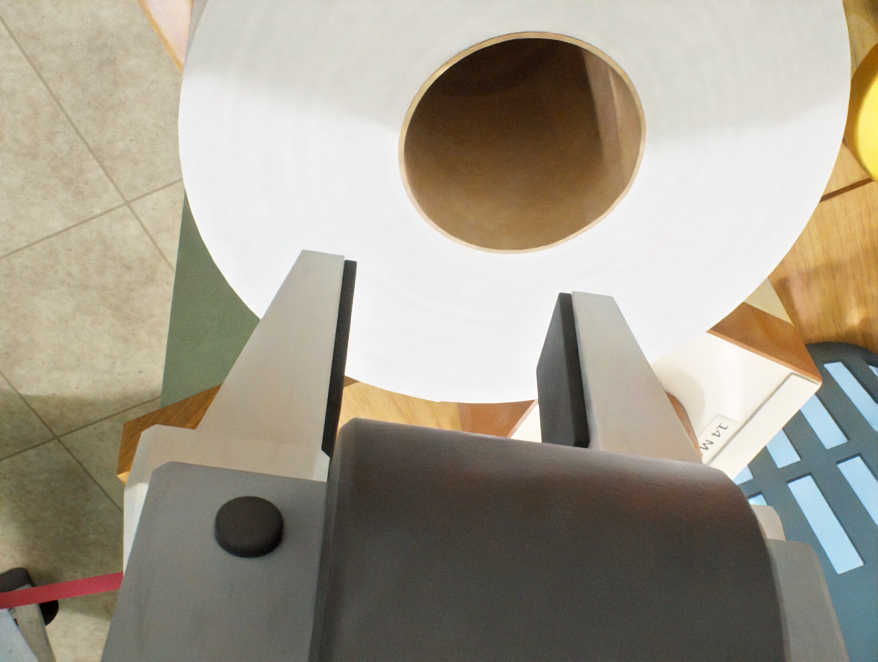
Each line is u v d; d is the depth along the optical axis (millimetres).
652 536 85
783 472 506
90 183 1487
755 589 84
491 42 201
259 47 197
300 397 144
